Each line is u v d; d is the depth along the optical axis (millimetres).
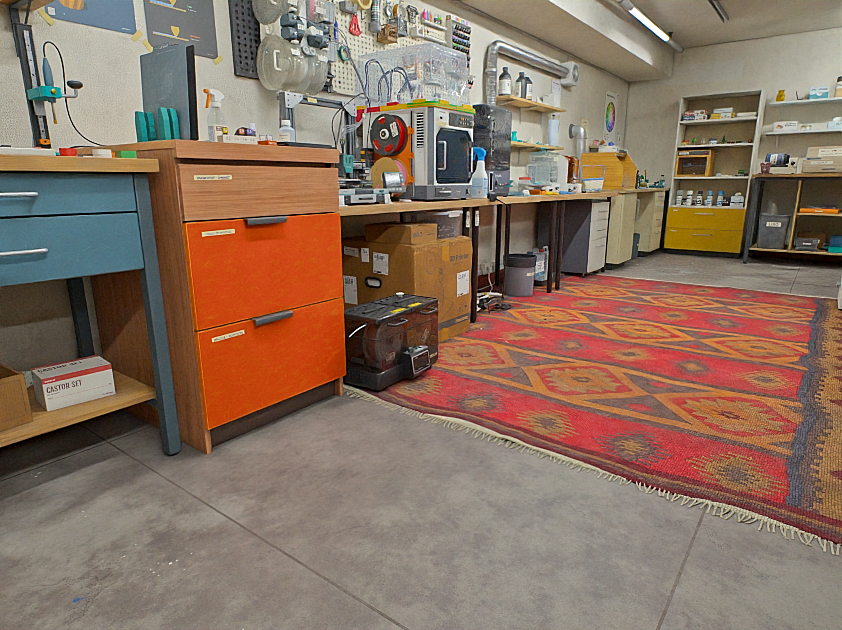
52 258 1332
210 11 2197
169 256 1580
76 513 1385
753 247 5546
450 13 3478
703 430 1825
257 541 1276
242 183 1619
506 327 3113
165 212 1545
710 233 5926
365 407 2031
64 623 1040
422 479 1540
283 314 1786
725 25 5159
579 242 4658
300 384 1927
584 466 1600
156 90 1587
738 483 1504
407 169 2701
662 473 1555
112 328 1924
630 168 5232
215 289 1598
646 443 1731
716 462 1616
